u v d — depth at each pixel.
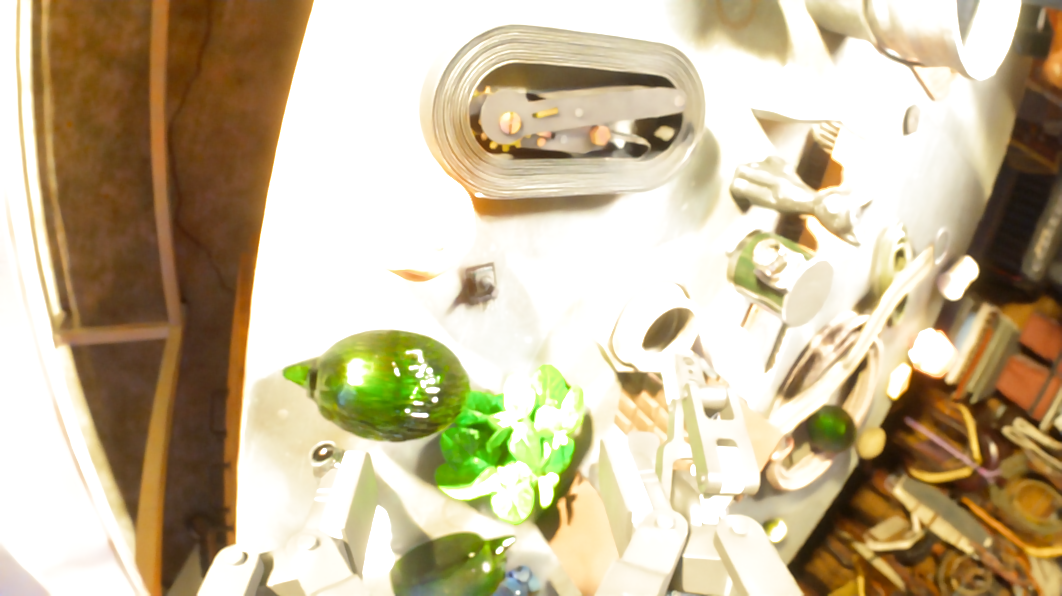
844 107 0.318
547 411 0.390
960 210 0.680
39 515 0.337
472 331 0.358
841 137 0.416
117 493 1.191
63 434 0.331
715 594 0.124
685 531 0.123
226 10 0.905
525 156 0.303
